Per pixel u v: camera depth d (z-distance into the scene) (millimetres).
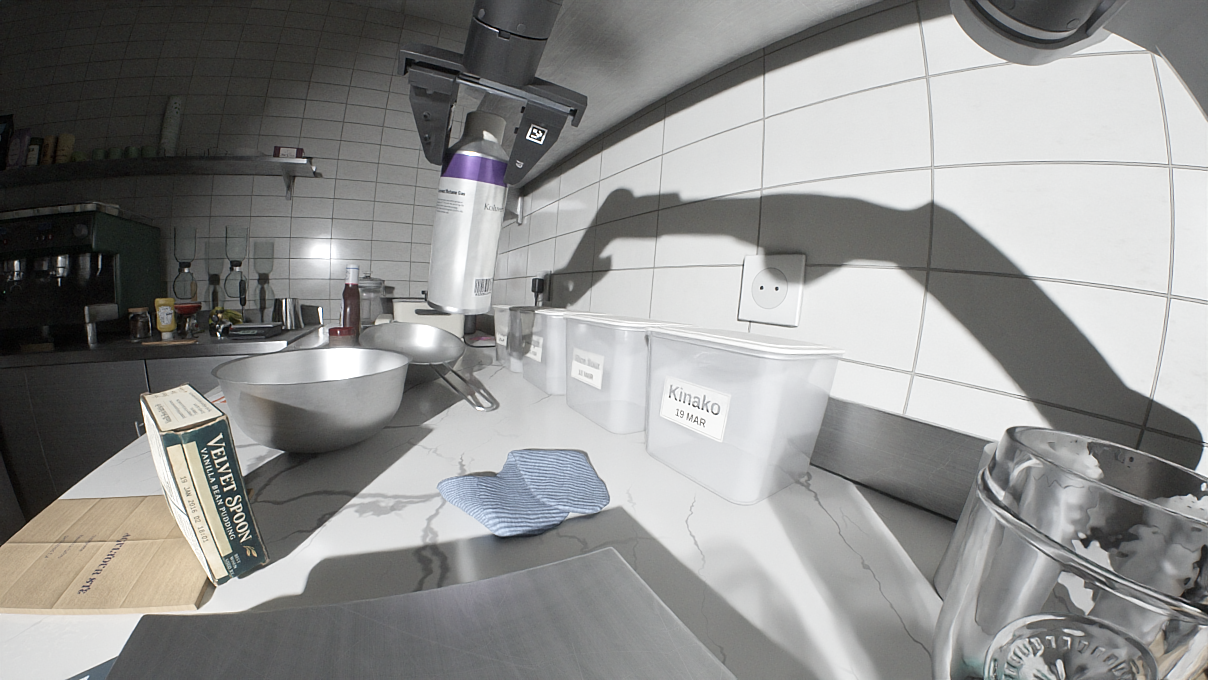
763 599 170
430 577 169
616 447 379
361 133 1364
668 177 537
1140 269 111
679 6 298
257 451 262
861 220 305
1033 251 180
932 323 259
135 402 647
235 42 883
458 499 231
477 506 223
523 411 474
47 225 417
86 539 94
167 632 58
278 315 1133
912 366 277
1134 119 89
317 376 368
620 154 640
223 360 810
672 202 534
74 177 588
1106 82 97
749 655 135
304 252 1360
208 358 780
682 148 505
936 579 162
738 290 446
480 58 192
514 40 183
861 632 140
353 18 1149
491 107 556
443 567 179
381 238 1550
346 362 388
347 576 156
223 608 108
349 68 1231
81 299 603
